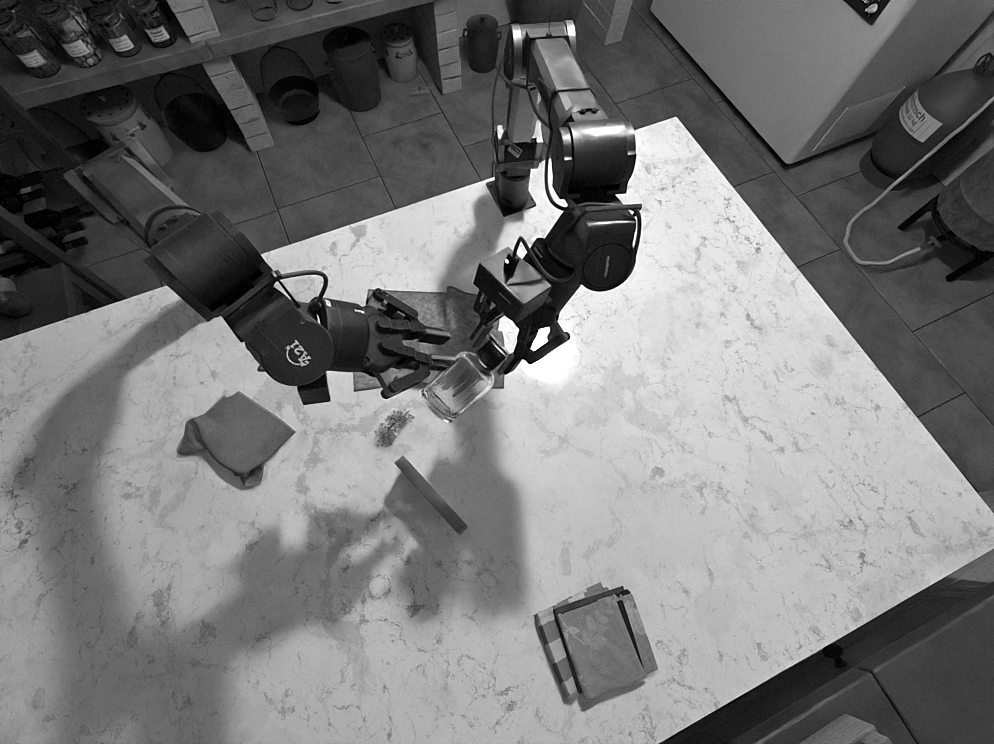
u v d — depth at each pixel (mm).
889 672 711
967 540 773
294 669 691
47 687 678
